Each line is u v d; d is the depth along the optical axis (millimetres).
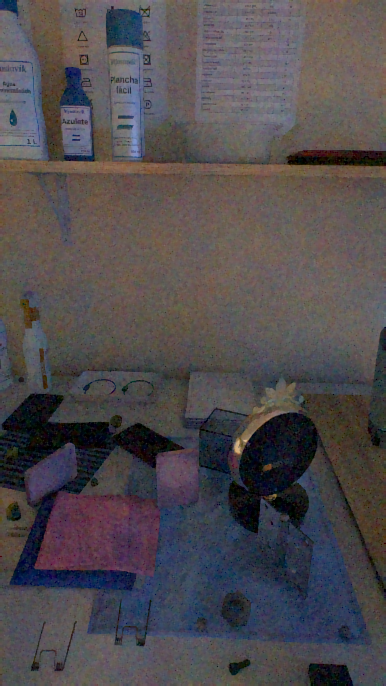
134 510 654
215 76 898
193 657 471
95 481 721
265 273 1039
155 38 879
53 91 919
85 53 892
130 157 828
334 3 851
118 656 471
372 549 594
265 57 884
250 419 605
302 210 986
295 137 934
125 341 1111
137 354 1123
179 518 658
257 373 1131
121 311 1083
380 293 1047
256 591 546
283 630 500
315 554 600
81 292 1070
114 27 757
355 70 888
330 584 557
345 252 1016
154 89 910
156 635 492
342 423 895
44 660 466
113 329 1101
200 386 1001
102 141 949
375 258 1018
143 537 614
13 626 501
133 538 605
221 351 1112
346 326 1078
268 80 898
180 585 552
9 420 889
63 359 1134
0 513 664
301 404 993
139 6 861
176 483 666
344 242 1008
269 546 581
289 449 636
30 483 653
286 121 923
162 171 779
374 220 989
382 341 703
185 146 947
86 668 460
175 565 580
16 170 787
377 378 751
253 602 532
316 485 733
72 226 1015
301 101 910
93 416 931
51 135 948
